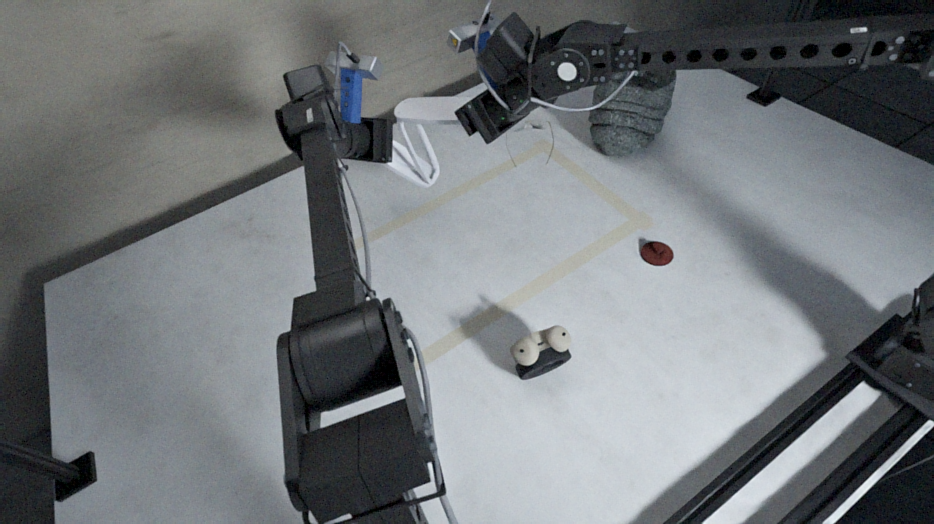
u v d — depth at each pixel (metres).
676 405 0.803
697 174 1.135
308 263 1.095
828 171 1.095
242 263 1.118
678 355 0.857
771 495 0.707
